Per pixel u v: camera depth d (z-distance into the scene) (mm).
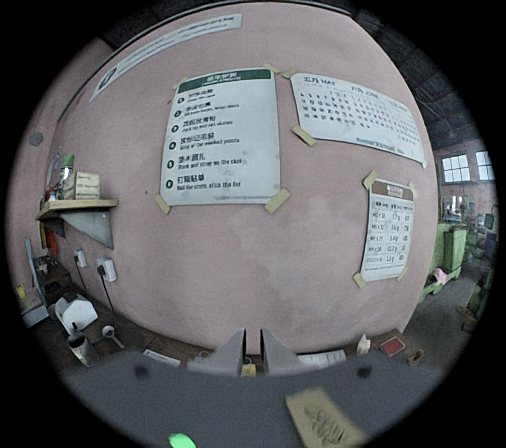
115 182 351
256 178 308
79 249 427
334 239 311
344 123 266
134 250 371
